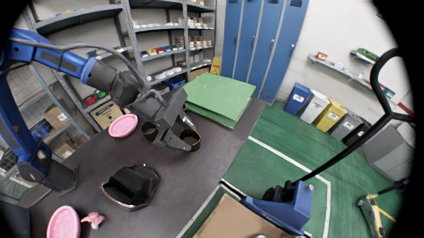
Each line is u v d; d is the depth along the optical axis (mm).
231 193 883
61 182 184
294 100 1509
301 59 1279
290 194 545
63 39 570
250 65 1595
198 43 1737
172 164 292
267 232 551
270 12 918
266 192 814
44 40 66
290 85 1654
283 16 860
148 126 377
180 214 206
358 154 989
